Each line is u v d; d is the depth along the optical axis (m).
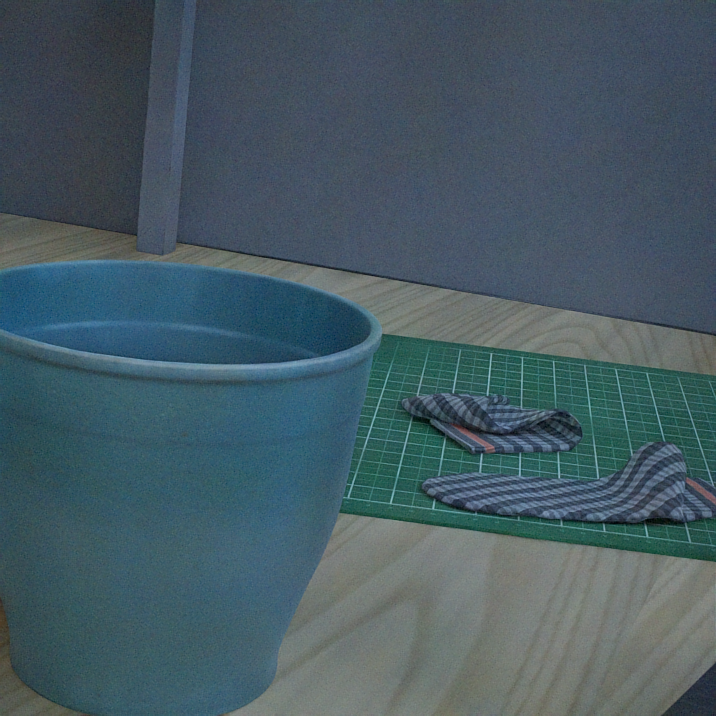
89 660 0.718
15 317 0.787
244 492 0.687
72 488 0.680
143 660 0.714
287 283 0.814
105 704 0.726
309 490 0.710
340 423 0.714
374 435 1.164
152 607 0.699
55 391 0.669
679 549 1.007
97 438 0.670
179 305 0.830
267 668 0.762
